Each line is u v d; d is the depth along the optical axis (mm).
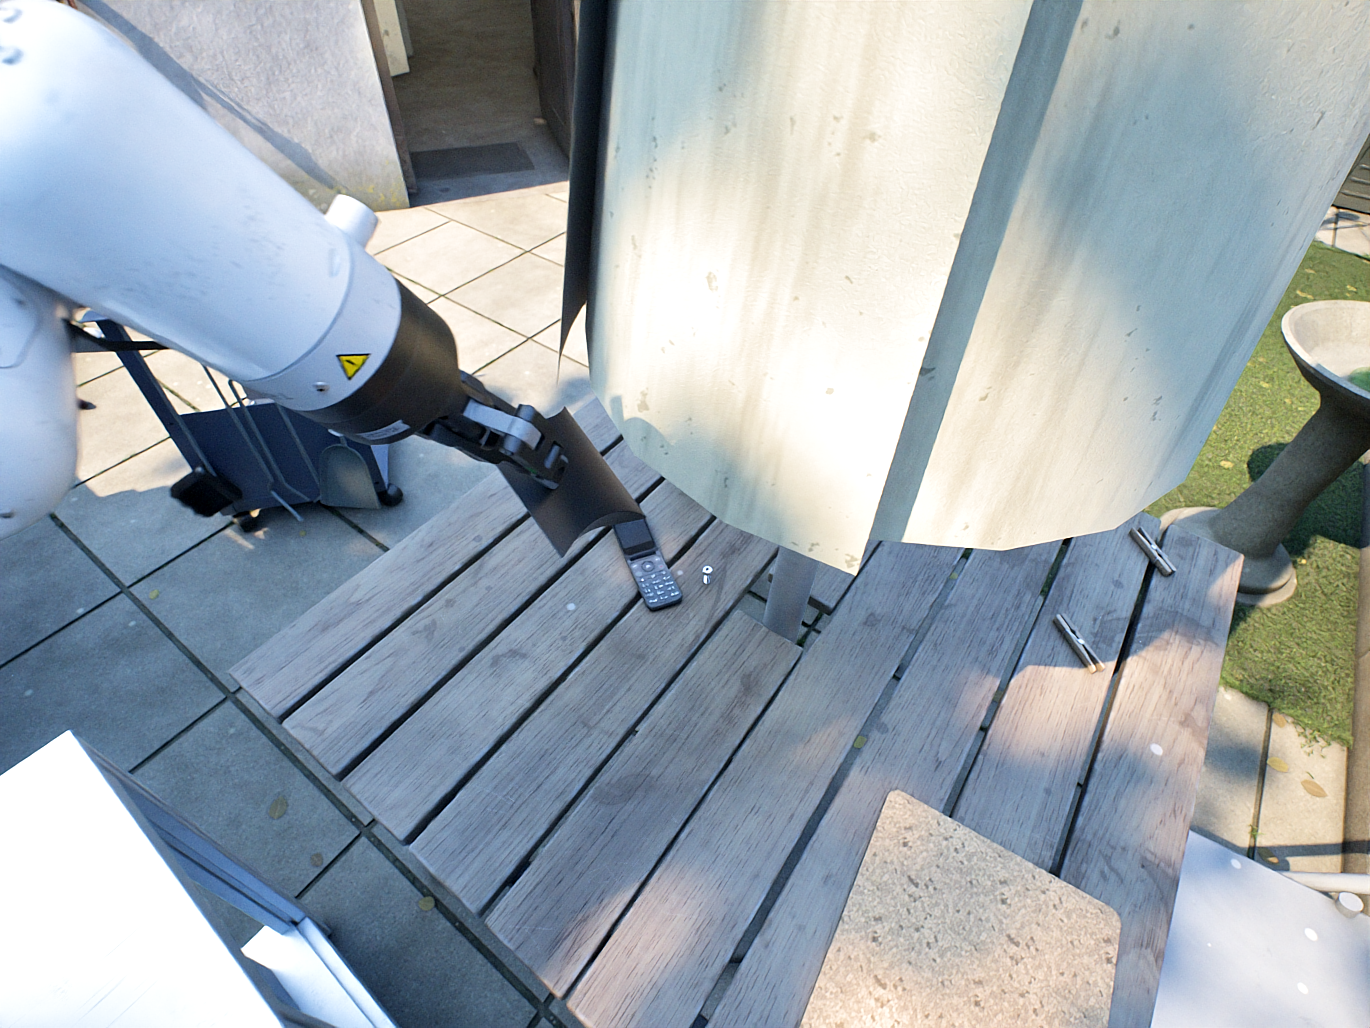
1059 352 311
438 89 4309
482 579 817
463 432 352
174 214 206
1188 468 425
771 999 544
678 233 333
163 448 2015
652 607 788
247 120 2729
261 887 967
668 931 574
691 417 381
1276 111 260
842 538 367
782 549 716
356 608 784
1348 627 1693
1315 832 1360
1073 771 678
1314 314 1527
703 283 335
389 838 1303
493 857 609
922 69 241
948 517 374
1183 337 321
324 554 1764
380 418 309
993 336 308
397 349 293
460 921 1215
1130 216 274
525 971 1166
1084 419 338
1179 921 840
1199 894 861
